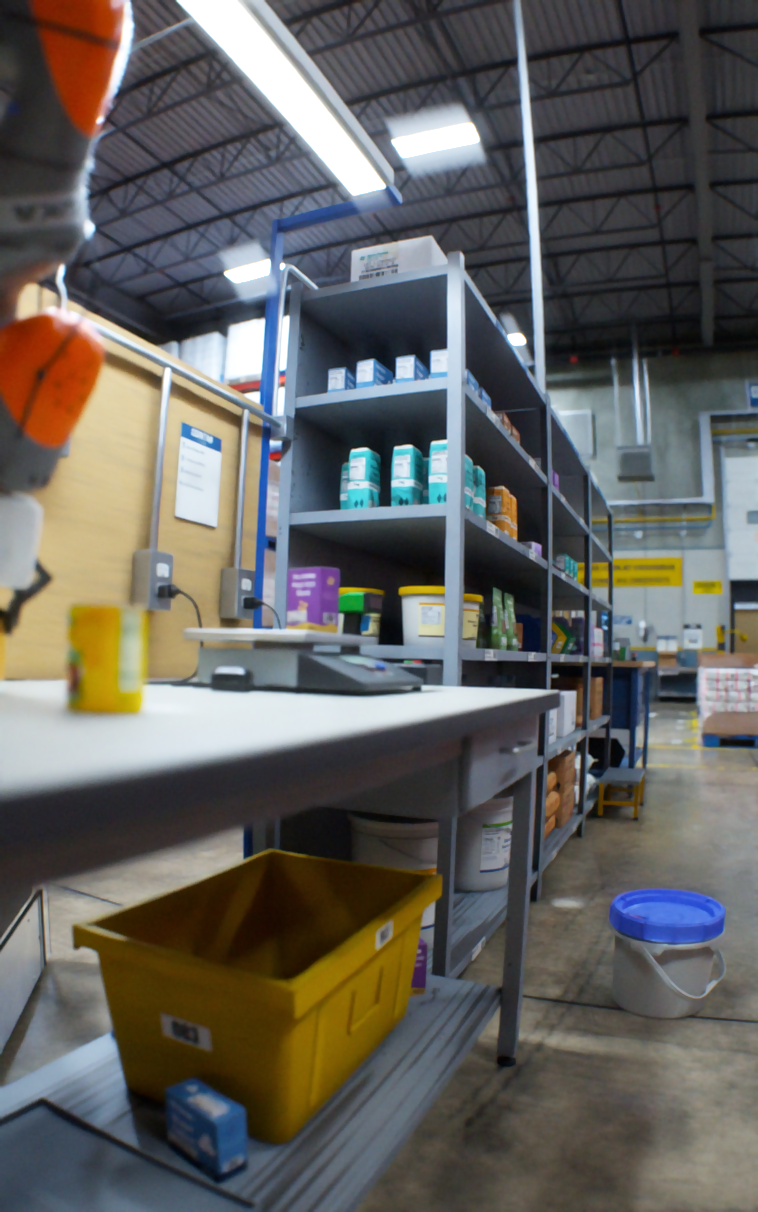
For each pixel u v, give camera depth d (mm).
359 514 1838
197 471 1613
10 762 359
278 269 1909
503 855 2432
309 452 2068
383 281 1855
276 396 1922
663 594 16643
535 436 3150
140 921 1153
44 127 578
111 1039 1195
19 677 1172
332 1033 1037
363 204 1790
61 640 1261
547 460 2724
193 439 1597
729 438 16153
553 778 3172
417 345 2246
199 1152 847
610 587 4768
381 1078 1130
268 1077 916
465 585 3395
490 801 2391
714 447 16298
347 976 1018
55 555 1247
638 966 1678
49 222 640
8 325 741
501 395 2664
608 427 17409
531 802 1488
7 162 588
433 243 1918
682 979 1629
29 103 561
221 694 1074
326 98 1313
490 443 2215
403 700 1073
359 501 1914
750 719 7260
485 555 2389
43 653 1222
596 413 17552
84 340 750
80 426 1292
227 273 13648
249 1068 929
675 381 16754
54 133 587
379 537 2094
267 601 8856
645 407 17043
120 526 1399
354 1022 1116
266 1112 922
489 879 2403
